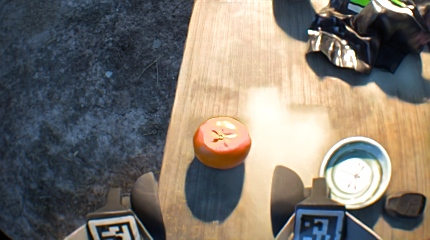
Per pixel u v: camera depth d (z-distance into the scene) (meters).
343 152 0.291
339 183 0.264
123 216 0.076
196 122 0.339
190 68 0.398
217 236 0.231
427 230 0.189
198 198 0.266
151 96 1.157
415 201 0.221
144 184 0.102
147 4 1.546
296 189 0.099
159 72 1.245
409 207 0.218
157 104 1.131
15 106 1.041
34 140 0.938
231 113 0.349
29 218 0.659
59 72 1.210
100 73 1.225
